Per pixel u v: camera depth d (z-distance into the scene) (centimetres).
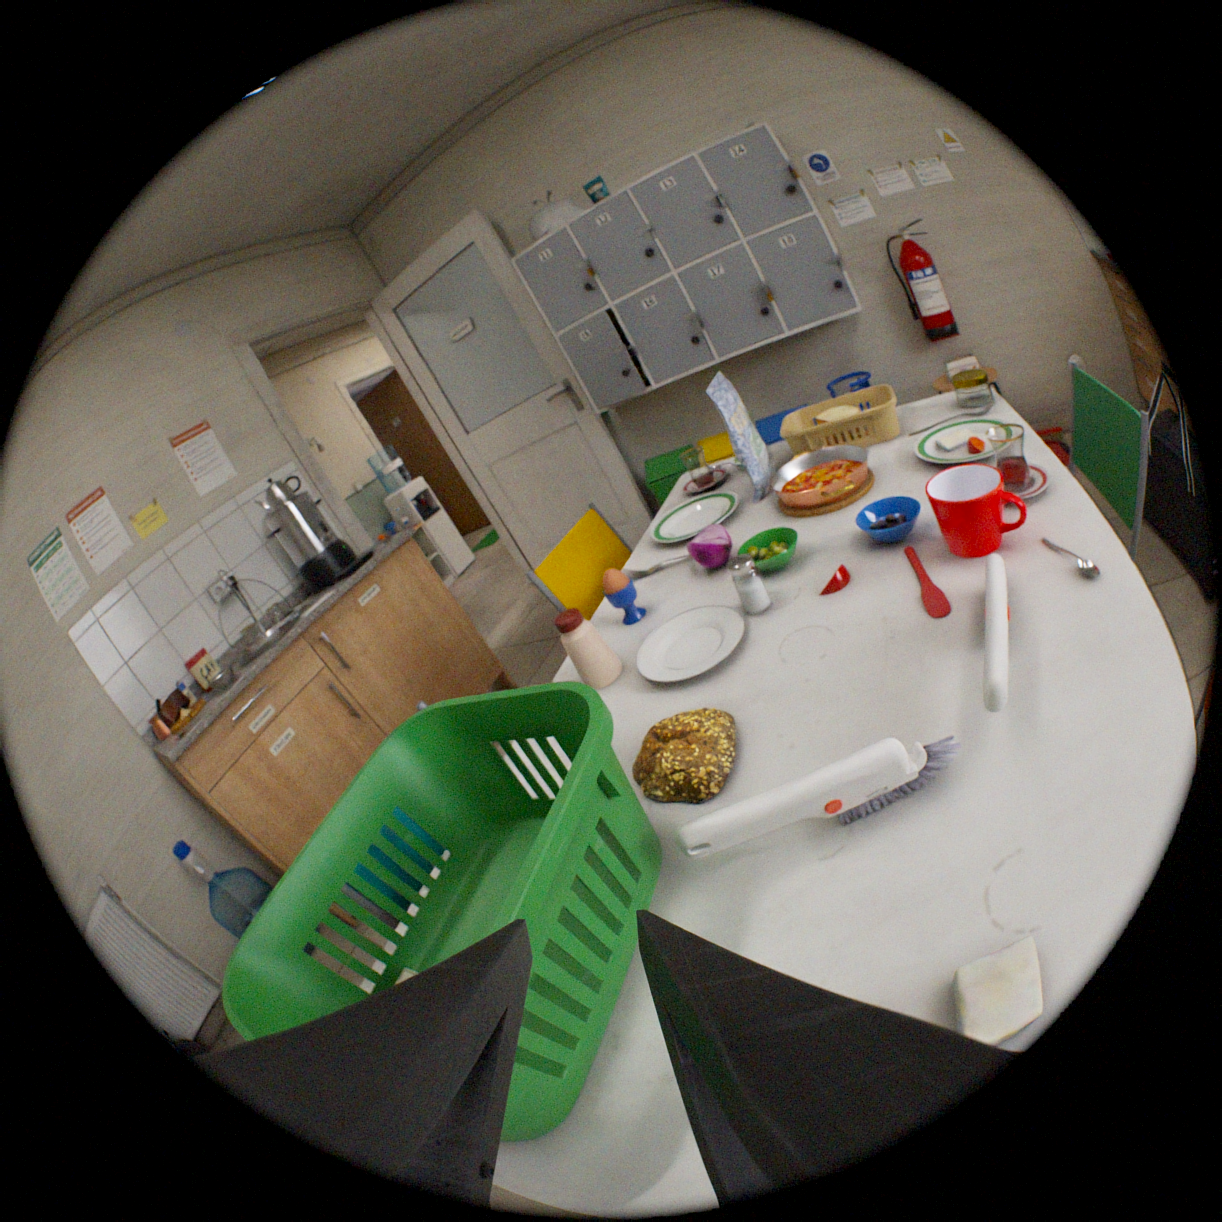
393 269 266.0
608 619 88.2
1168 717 23.4
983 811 31.2
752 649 62.7
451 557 472.5
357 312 264.8
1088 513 46.6
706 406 256.4
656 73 156.3
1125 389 149.0
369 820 46.2
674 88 159.9
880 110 131.4
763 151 146.9
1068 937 18.7
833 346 213.7
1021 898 24.0
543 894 27.6
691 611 74.0
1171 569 93.6
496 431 289.5
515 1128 22.2
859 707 46.7
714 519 99.9
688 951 6.3
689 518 106.5
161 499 162.9
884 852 33.7
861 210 169.7
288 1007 31.3
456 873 51.7
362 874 61.3
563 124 186.8
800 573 70.8
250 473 198.5
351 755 172.6
